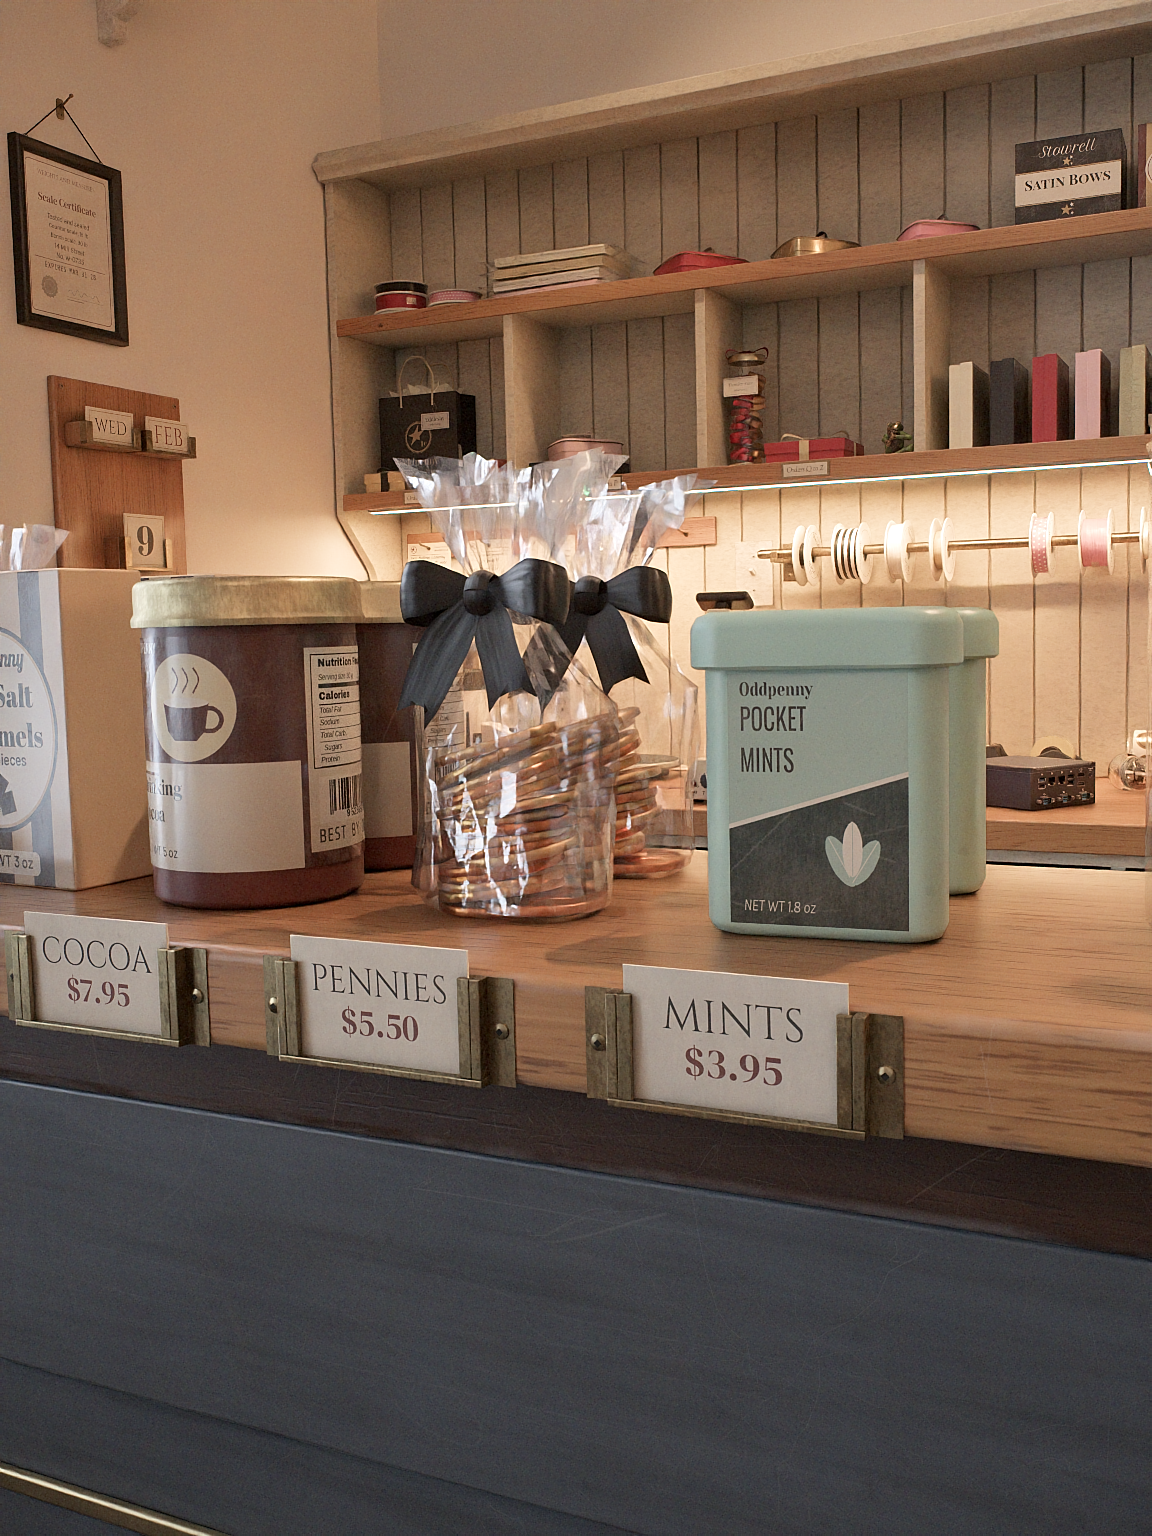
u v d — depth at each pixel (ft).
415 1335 1.308
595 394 8.869
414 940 1.276
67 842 1.565
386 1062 1.195
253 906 1.433
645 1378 1.208
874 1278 1.112
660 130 8.331
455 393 8.987
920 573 8.096
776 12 8.227
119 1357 1.474
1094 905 1.357
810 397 8.283
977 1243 1.075
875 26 7.993
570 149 8.623
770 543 8.442
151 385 7.591
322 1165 1.338
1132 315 7.503
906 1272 1.101
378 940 1.280
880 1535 1.128
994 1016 0.990
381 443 9.247
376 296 8.994
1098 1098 0.954
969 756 1.399
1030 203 7.208
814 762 1.218
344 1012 1.208
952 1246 1.083
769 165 8.271
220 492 8.089
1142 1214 1.008
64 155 6.965
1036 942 1.209
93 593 1.575
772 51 8.256
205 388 7.965
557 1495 1.256
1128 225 6.888
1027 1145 0.978
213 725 1.413
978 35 7.022
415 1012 1.176
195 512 7.909
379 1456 1.338
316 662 1.441
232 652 1.405
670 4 8.496
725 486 7.931
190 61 7.815
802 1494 1.154
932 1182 1.072
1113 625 7.674
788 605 8.447
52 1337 1.515
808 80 7.443
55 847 1.575
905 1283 1.102
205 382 7.964
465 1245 1.276
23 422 6.835
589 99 7.987
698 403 7.945
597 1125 1.192
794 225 8.238
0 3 6.674
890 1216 1.093
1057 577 7.777
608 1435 1.229
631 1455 1.220
